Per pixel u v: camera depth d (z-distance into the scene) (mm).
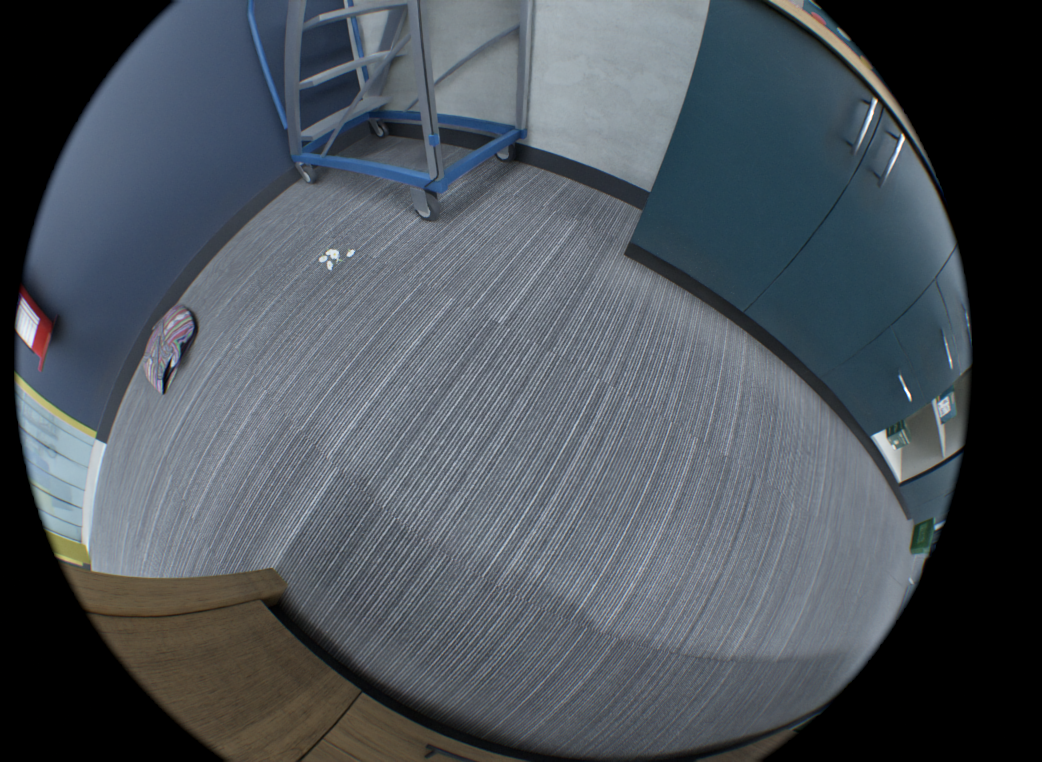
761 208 413
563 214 932
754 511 503
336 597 445
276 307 767
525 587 476
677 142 439
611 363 687
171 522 440
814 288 422
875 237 192
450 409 639
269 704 113
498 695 351
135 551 327
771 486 525
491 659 399
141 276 575
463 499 557
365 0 525
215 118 532
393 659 387
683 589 444
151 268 614
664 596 443
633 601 446
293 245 891
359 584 465
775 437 584
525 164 1085
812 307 456
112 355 507
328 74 590
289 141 869
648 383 664
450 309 751
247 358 690
